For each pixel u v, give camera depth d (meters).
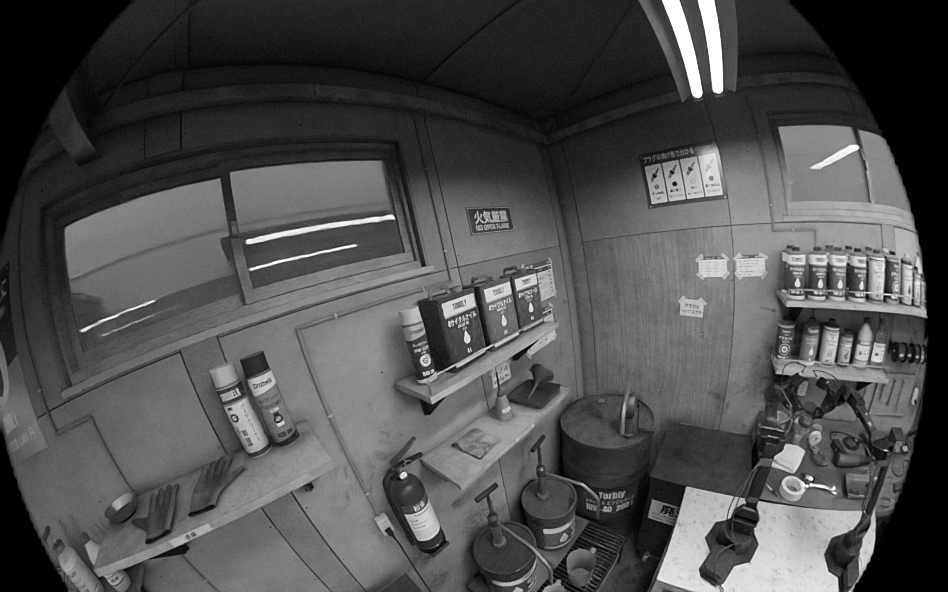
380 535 0.902
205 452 0.542
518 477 1.458
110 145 0.290
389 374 0.918
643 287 1.400
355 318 0.831
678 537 0.714
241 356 0.616
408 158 0.906
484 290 0.963
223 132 0.507
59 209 0.227
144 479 0.414
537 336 1.087
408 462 0.867
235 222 0.603
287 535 0.675
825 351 0.641
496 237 1.228
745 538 0.520
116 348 0.425
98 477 0.315
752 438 1.072
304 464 0.509
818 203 0.583
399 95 0.812
